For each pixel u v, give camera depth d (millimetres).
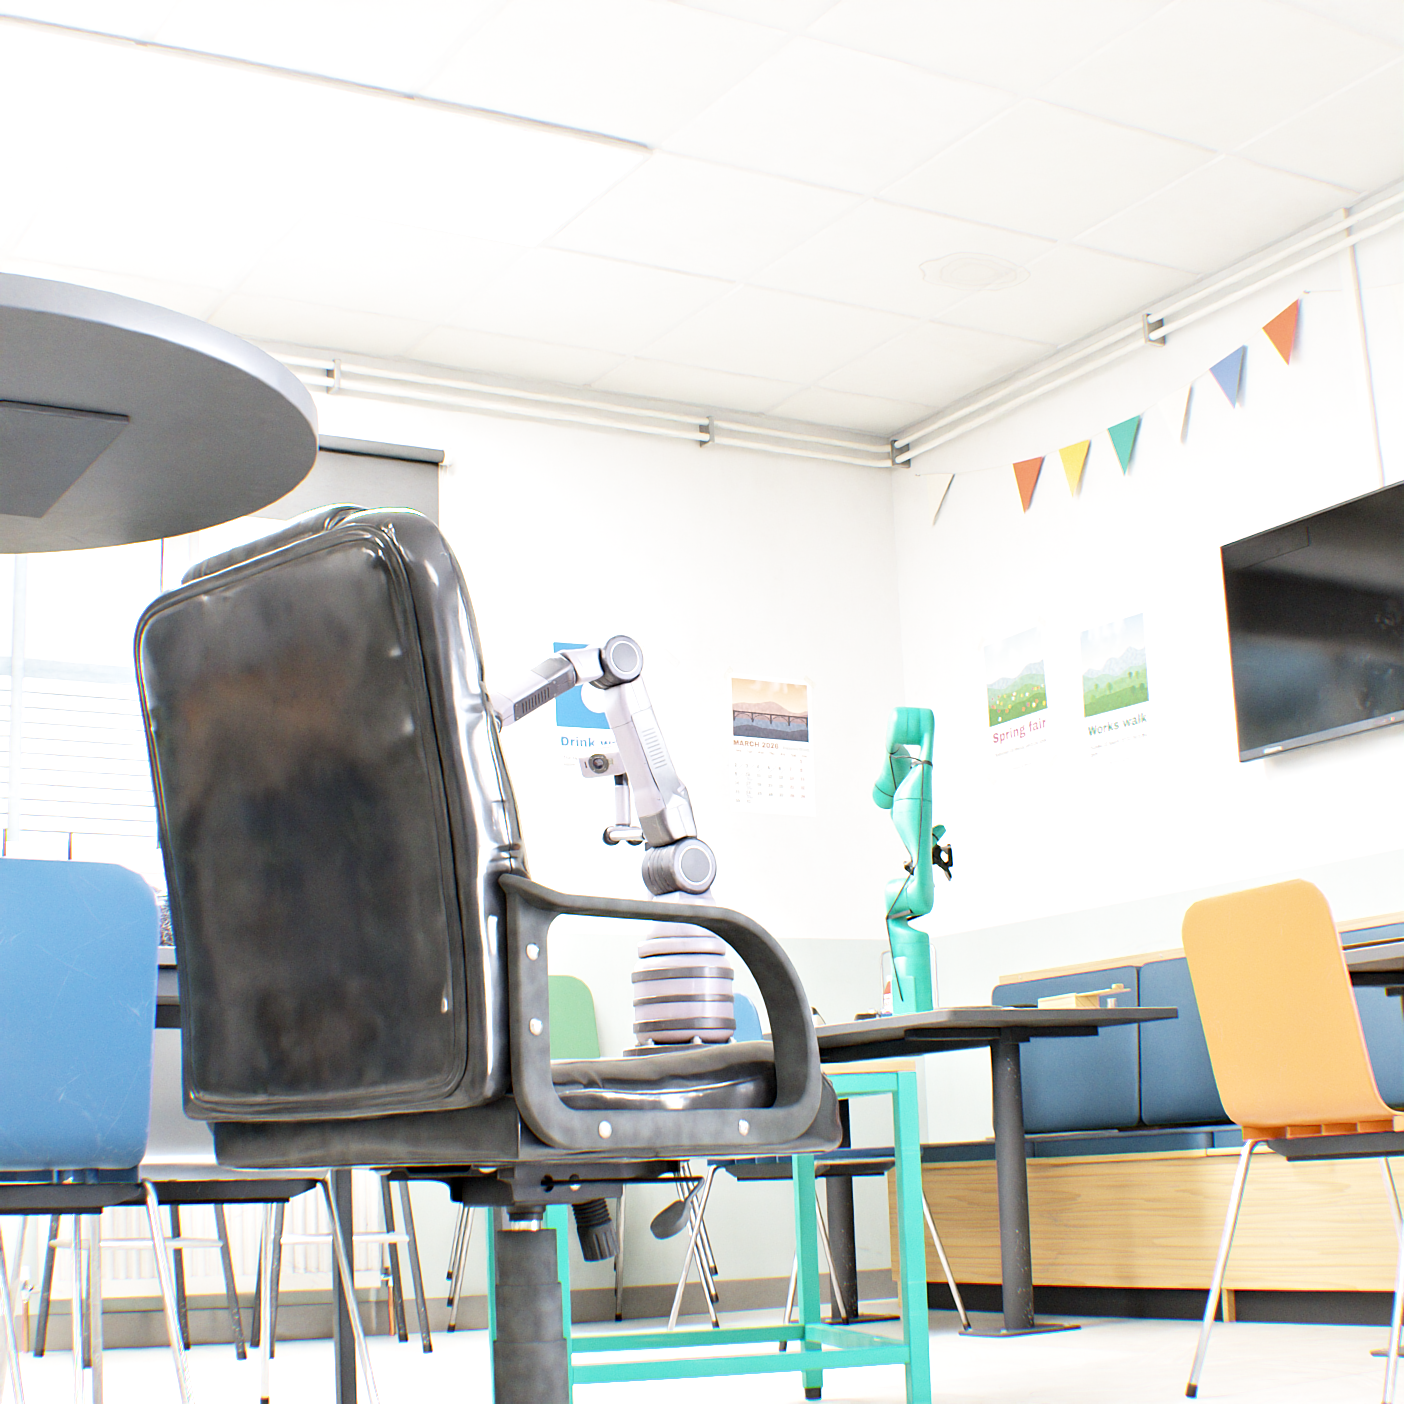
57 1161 2684
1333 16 4480
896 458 6968
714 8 4404
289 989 2232
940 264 5735
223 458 1846
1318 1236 4667
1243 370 5723
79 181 5021
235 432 1782
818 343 6272
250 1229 5430
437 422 6294
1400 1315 3121
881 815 6795
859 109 4852
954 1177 5798
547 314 5979
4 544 2062
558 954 6140
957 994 6577
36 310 1510
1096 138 5023
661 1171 2397
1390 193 5304
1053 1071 6060
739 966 6428
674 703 6501
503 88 4693
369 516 2121
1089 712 6160
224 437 1793
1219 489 5772
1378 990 5076
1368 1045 5075
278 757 2229
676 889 3620
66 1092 2666
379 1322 5637
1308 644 5338
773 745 6645
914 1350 3289
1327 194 5349
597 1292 5969
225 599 2266
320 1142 2239
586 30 4459
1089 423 6256
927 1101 6659
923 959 5086
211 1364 4813
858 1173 5219
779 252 5625
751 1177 5266
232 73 4522
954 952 6607
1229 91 4800
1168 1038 5678
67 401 1691
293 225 5346
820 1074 2273
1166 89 4787
